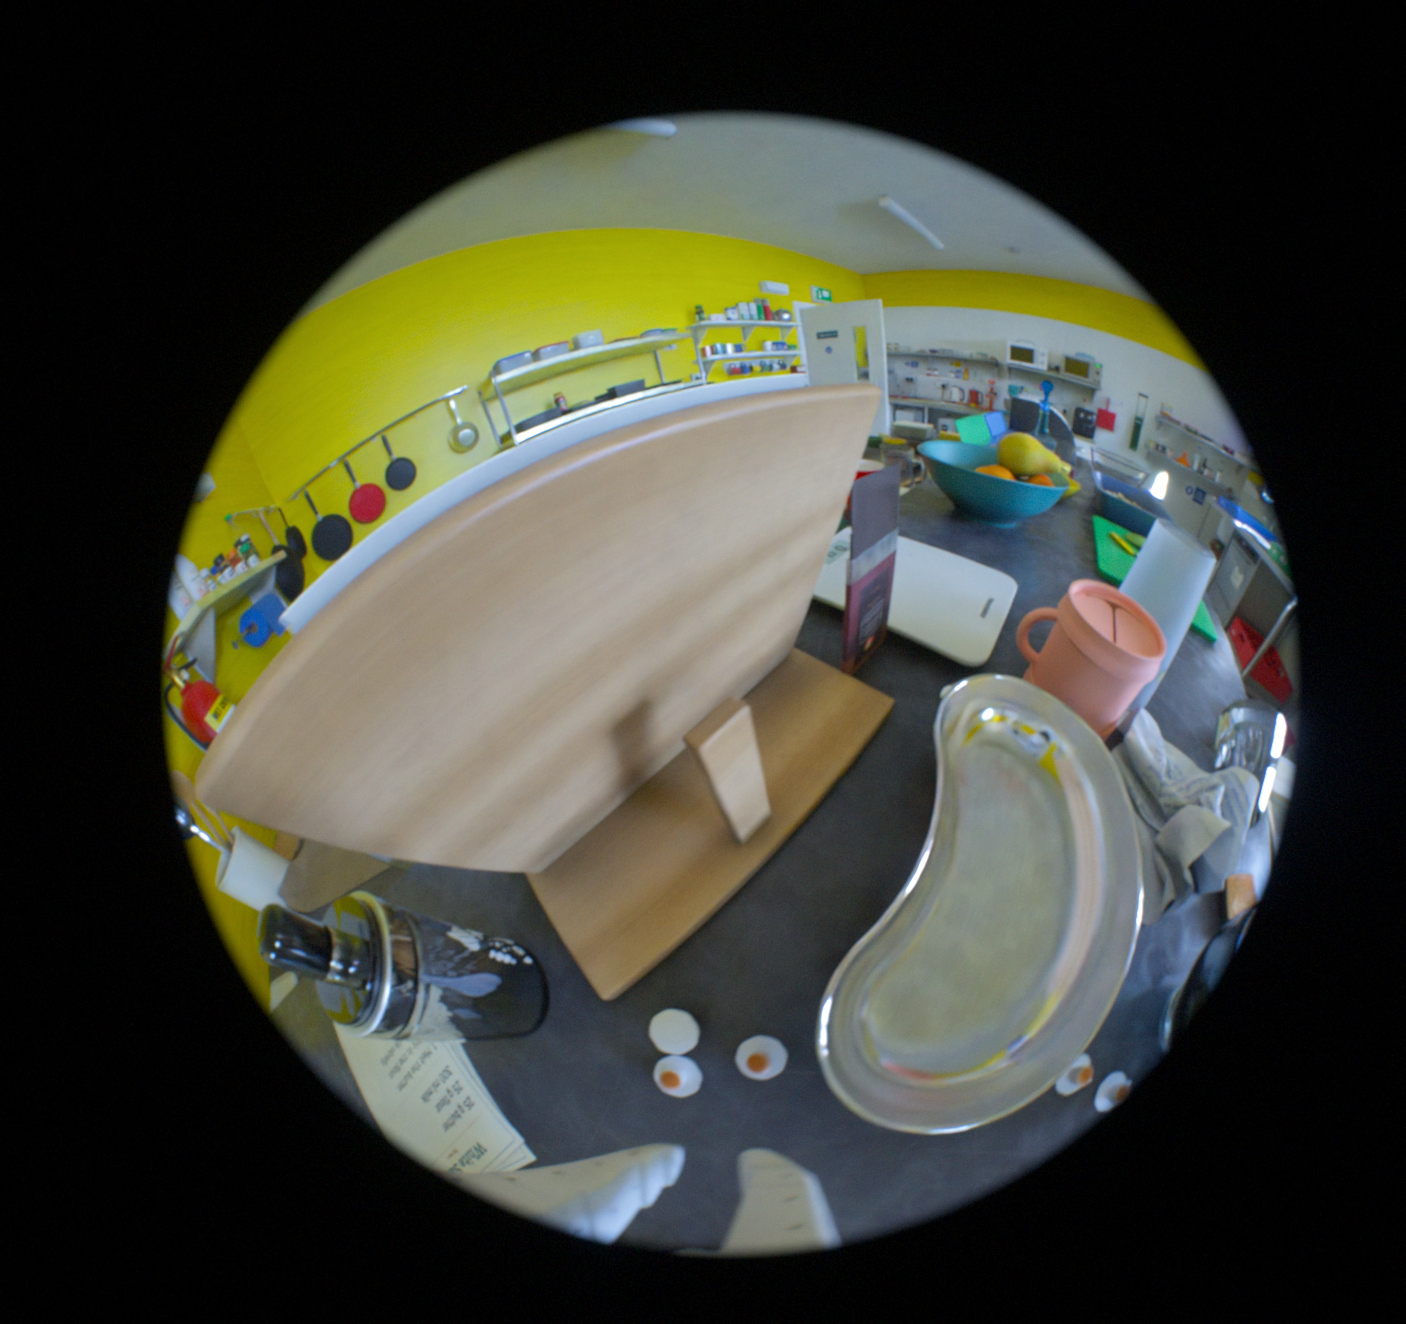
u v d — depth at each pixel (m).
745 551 0.124
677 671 0.150
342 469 0.974
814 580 0.201
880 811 0.198
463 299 0.895
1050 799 0.168
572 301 1.321
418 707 0.060
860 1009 0.122
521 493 0.051
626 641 0.108
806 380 2.936
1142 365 1.036
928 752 0.217
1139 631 0.141
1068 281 0.994
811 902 0.170
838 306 2.114
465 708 0.072
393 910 0.088
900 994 0.125
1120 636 0.144
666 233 1.270
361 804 0.056
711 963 0.155
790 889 0.177
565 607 0.079
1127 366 1.188
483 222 0.522
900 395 3.211
